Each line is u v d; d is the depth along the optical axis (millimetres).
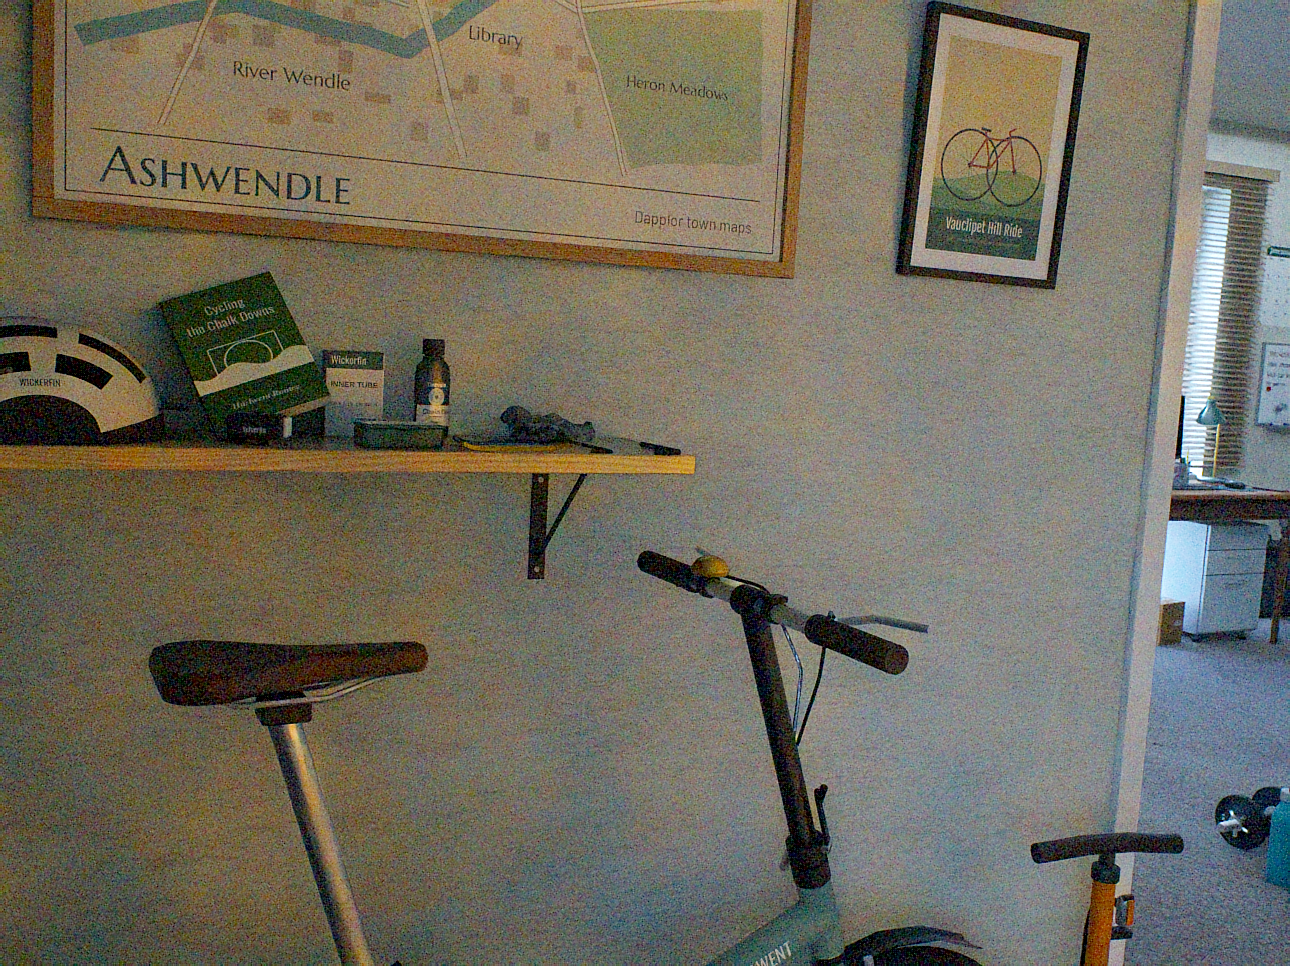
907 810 2082
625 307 1767
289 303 1582
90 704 1546
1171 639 6007
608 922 1879
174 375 1538
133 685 1563
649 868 1896
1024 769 2175
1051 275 2041
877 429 1964
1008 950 2212
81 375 1446
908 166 1916
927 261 1950
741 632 1910
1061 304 2081
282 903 1674
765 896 1988
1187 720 4722
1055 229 2032
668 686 1870
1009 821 2175
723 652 1901
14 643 1502
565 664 1798
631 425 1793
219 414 1429
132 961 1604
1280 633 6404
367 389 1562
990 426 2053
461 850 1768
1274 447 6966
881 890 2080
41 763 1531
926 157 1916
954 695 2092
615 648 1827
